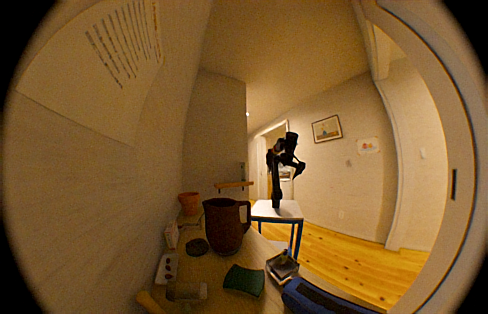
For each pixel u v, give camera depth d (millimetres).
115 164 81
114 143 76
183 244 247
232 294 107
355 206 804
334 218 1038
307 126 1485
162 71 166
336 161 1088
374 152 627
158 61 123
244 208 1009
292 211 562
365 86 549
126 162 111
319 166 1332
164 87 218
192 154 787
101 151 51
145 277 68
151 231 164
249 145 3298
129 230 88
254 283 122
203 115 843
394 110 307
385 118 450
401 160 319
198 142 817
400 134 303
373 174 642
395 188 391
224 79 962
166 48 124
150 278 79
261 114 2031
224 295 103
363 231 633
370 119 617
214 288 116
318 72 790
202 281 129
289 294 79
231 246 224
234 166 984
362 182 761
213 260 203
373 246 421
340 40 300
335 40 325
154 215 204
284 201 775
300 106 1556
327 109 1121
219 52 629
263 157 2711
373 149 636
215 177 881
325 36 331
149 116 179
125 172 107
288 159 368
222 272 165
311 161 1460
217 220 230
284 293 85
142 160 171
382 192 525
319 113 1252
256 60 763
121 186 93
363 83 557
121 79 51
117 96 57
